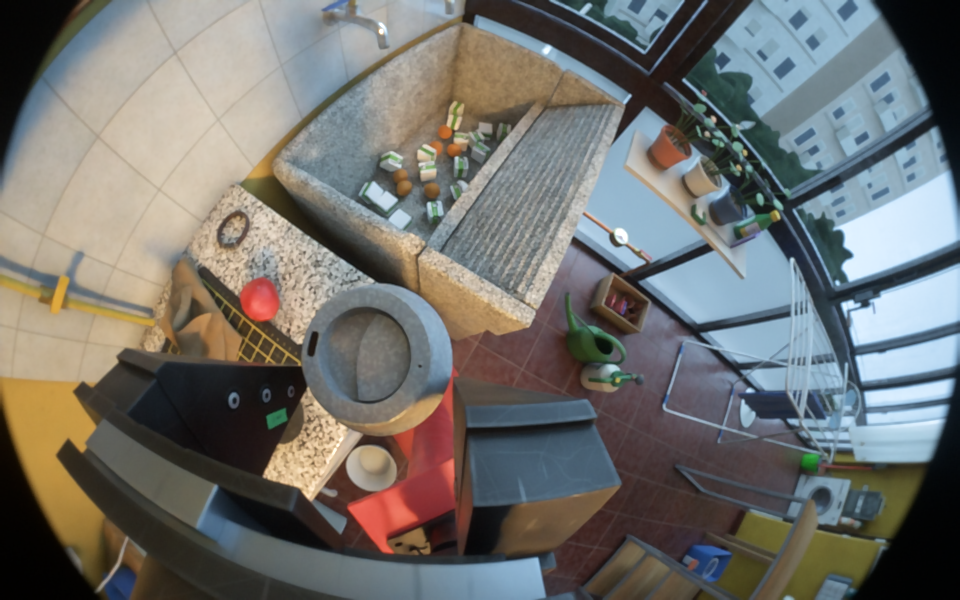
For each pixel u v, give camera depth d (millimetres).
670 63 514
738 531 1156
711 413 1445
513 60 720
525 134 802
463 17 690
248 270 370
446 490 349
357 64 499
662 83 583
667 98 606
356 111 573
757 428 1509
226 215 380
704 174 614
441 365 123
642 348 1450
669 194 701
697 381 1477
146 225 242
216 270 356
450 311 695
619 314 1356
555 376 1324
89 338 161
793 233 613
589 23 553
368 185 797
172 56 142
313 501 943
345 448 535
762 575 624
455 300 561
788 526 749
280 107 397
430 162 860
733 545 907
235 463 61
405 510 330
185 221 324
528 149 719
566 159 621
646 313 1371
